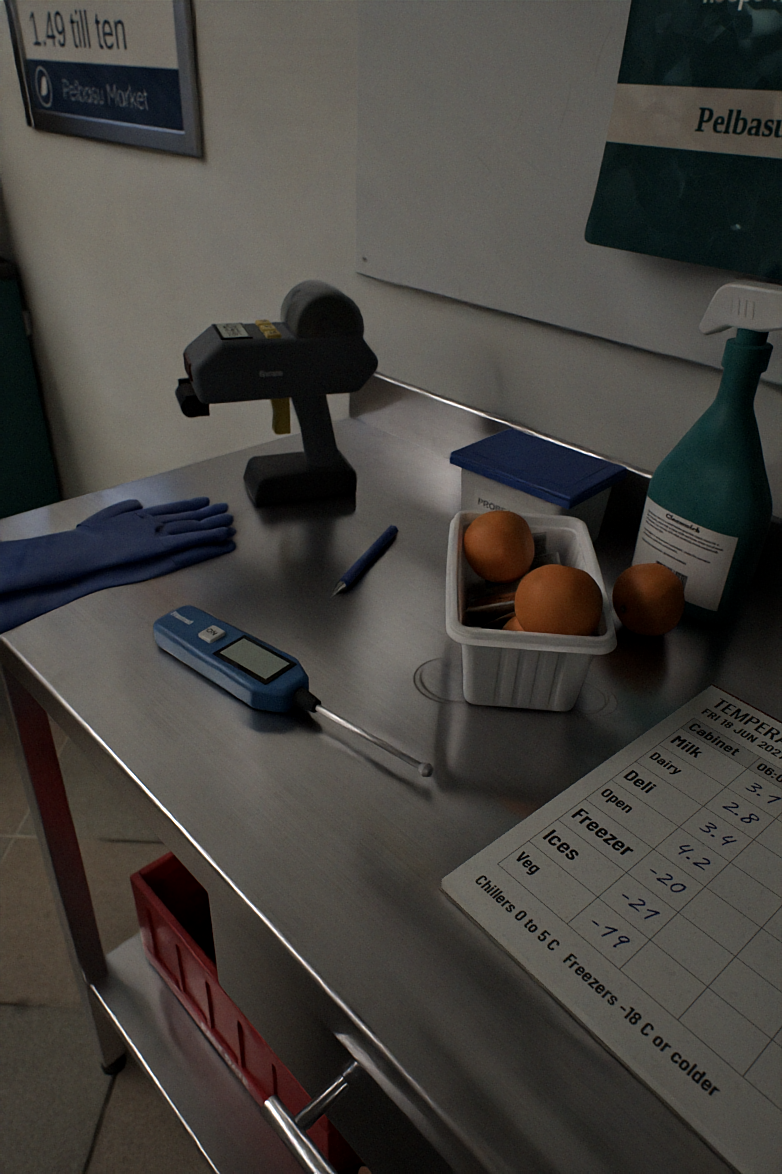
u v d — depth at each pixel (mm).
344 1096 483
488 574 656
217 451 1426
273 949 451
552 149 765
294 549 793
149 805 524
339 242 1032
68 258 1580
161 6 1118
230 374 786
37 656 638
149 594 717
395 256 950
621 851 486
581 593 546
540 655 568
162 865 1097
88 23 1255
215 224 1205
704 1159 358
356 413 1084
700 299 713
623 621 680
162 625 641
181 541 766
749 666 660
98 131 1323
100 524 790
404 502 888
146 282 1402
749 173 617
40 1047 1280
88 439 1810
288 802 520
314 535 818
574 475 766
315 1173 433
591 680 637
